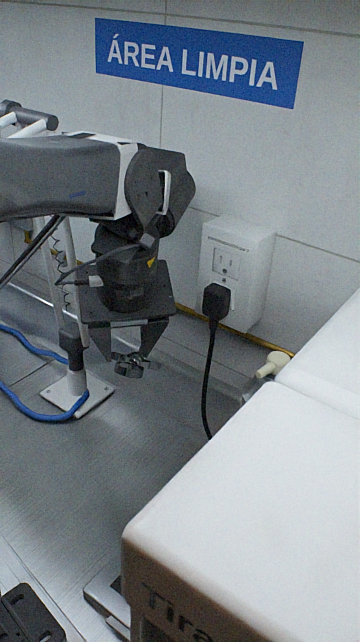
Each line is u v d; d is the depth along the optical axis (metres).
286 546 0.221
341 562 0.215
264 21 0.483
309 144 0.507
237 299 0.584
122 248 0.473
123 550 0.229
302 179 0.527
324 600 0.201
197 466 0.255
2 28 0.685
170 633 0.234
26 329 0.893
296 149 0.517
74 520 0.603
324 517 0.234
